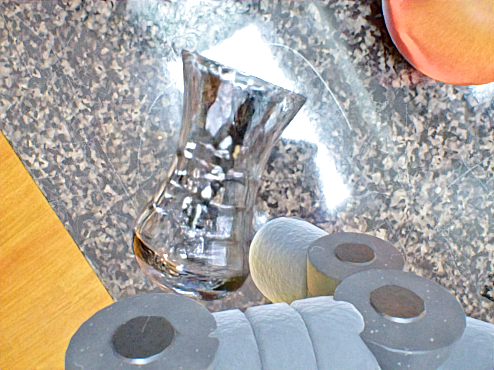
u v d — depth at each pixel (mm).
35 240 1067
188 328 73
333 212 231
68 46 220
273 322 74
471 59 165
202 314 76
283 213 232
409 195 230
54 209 233
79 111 225
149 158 228
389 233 233
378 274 87
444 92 222
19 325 1099
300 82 222
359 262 116
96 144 227
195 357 67
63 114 225
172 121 225
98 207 232
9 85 224
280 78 222
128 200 232
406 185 229
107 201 232
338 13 217
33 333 1102
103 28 219
